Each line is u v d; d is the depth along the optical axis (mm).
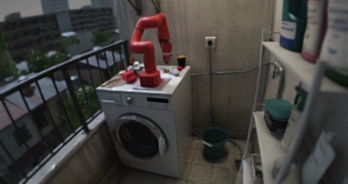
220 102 1645
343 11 199
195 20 1358
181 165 1416
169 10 1378
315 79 222
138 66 1393
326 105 455
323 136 365
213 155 1545
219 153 1536
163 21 1125
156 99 1059
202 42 1429
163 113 1101
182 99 1274
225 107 1654
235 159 1533
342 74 225
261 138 612
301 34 428
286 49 495
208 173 1429
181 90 1226
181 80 1207
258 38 1270
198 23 1363
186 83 1367
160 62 1636
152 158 1285
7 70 488
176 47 1519
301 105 457
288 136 513
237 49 1366
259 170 821
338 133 374
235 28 1292
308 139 557
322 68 209
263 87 1338
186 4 1315
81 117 1129
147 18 1068
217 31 1348
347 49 208
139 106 1129
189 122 1608
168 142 1214
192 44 1464
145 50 1019
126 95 1119
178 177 1390
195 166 1516
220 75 1519
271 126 622
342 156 339
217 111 1701
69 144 1075
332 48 242
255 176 812
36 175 811
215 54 1445
